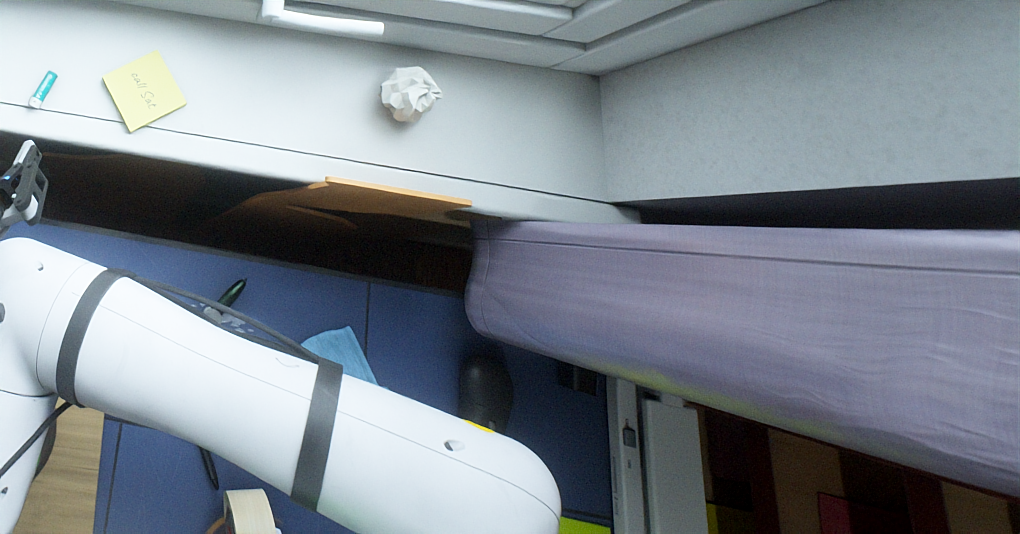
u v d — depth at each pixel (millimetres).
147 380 464
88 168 989
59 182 1184
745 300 402
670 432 666
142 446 713
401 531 380
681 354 430
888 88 400
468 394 697
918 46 388
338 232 932
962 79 365
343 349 738
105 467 707
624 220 613
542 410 717
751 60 495
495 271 647
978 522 655
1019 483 275
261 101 657
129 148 645
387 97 619
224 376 453
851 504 811
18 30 686
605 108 643
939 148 370
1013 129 340
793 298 376
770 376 373
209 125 650
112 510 694
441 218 860
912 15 394
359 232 1123
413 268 1453
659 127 572
